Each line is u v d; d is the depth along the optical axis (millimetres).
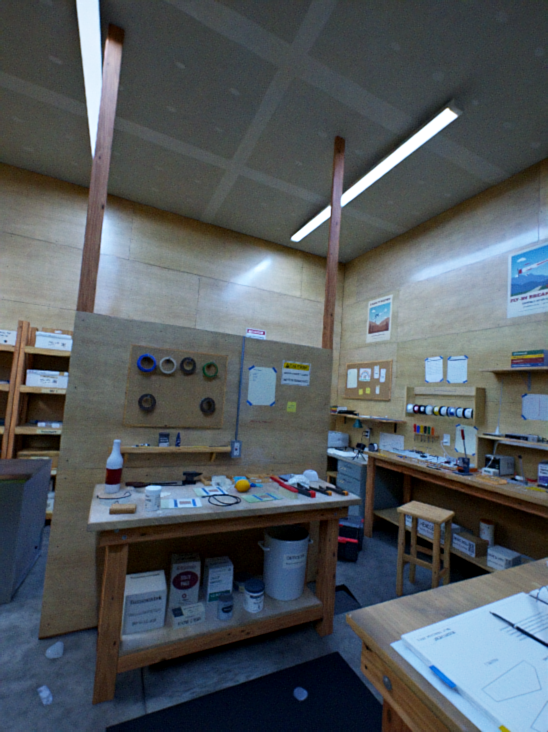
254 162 3206
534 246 2902
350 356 5066
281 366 2490
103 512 1519
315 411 2609
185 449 2066
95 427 1942
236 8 1931
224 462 2275
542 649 716
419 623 800
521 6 1823
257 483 2200
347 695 1590
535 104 2394
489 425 3105
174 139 2984
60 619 1840
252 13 1950
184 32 2081
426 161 3029
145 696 1521
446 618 826
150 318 4083
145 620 1666
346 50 2118
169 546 2102
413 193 3500
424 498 3661
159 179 3576
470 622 789
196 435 2197
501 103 2405
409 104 2467
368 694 1604
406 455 3419
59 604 1840
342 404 5132
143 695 1552
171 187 3703
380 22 1949
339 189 2794
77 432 1902
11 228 3503
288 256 4960
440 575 2375
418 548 2650
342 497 2024
